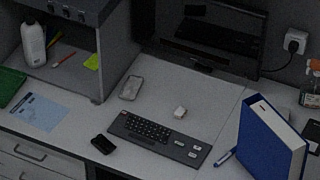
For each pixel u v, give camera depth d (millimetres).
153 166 3030
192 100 3270
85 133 3142
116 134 3123
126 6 3147
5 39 3347
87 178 3233
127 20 3205
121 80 3346
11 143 3282
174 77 3361
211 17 3021
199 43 3140
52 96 3279
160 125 3155
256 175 2966
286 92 3305
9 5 3289
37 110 3224
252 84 3336
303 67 3246
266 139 2789
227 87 3323
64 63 3394
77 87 3296
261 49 3024
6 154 3358
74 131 3149
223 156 3045
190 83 3337
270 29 3188
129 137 3111
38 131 3147
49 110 3224
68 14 2978
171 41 3201
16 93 3289
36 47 3292
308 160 3056
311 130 3149
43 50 3326
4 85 3315
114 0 3016
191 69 3395
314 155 3074
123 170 3016
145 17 3175
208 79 3354
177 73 3377
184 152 3061
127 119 3169
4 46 3358
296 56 3223
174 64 3415
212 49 3131
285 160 2730
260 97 2863
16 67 3375
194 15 3052
